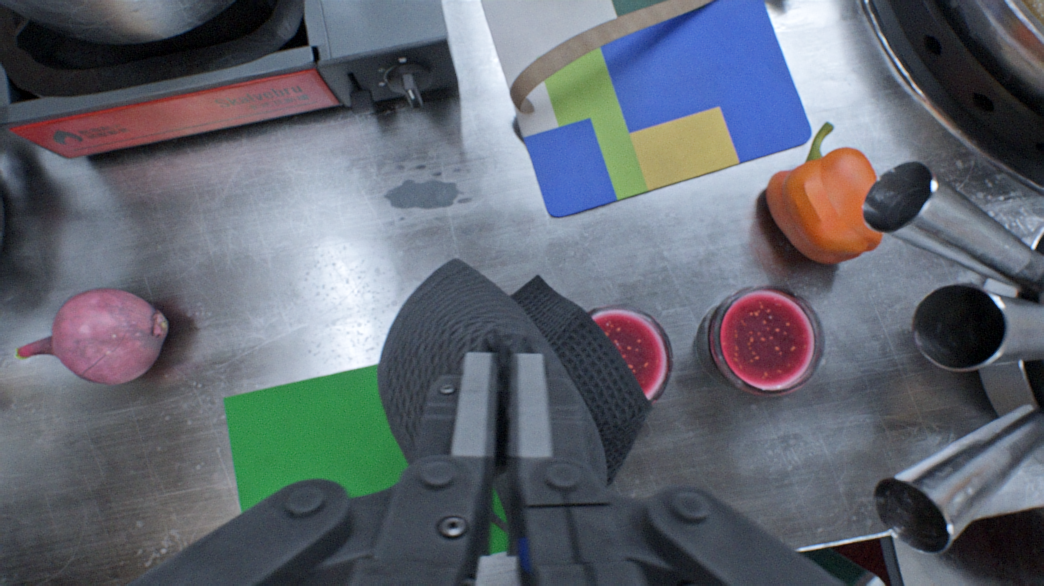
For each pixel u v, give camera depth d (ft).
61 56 1.581
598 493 0.311
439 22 1.544
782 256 1.743
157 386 1.710
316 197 1.776
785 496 1.659
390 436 1.687
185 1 1.364
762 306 1.533
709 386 1.698
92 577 1.647
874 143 1.783
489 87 1.815
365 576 0.241
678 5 1.770
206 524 1.662
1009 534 3.237
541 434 0.358
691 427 1.684
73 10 1.287
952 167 1.772
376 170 1.785
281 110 1.711
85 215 1.774
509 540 0.364
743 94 1.796
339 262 1.751
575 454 0.364
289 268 1.750
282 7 1.549
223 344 1.724
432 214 1.767
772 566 0.274
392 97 1.762
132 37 1.419
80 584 1.645
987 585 3.491
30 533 1.663
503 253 1.750
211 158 1.793
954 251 1.207
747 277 1.736
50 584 1.646
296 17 1.545
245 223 1.768
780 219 1.666
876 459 1.669
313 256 1.754
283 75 1.553
